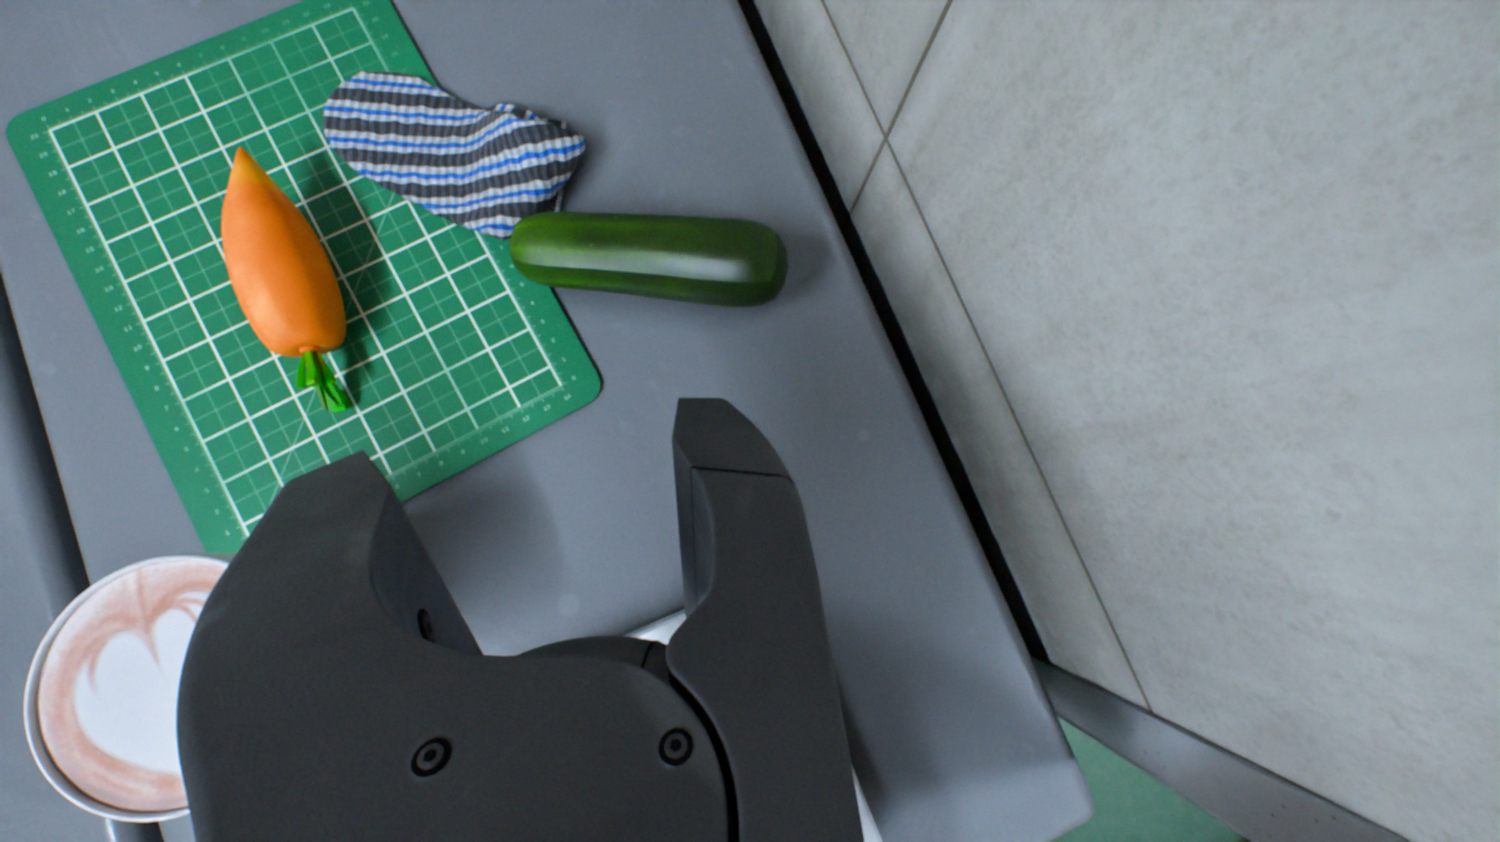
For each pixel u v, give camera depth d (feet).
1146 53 0.487
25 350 0.954
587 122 1.082
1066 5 0.540
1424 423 0.401
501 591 0.957
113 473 0.934
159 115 1.011
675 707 0.231
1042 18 0.571
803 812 0.204
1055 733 1.001
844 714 0.974
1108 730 0.985
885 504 1.029
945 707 0.989
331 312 0.913
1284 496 0.522
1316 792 0.617
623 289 0.965
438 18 1.087
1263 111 0.422
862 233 1.178
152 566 0.642
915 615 1.006
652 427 1.014
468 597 0.952
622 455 1.003
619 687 0.237
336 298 0.930
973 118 0.724
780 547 0.301
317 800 0.200
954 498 1.046
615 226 0.916
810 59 1.099
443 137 1.033
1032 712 0.999
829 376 1.053
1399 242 0.377
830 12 0.960
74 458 0.933
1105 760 4.055
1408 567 0.446
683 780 0.210
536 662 0.244
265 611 0.263
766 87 1.124
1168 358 0.584
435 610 0.378
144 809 0.610
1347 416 0.446
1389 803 0.540
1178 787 0.850
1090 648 0.949
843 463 1.033
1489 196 0.331
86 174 0.987
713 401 0.459
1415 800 0.514
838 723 0.229
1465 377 0.371
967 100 0.722
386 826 0.195
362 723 0.221
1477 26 0.311
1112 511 0.760
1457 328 0.366
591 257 0.915
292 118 1.029
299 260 0.885
